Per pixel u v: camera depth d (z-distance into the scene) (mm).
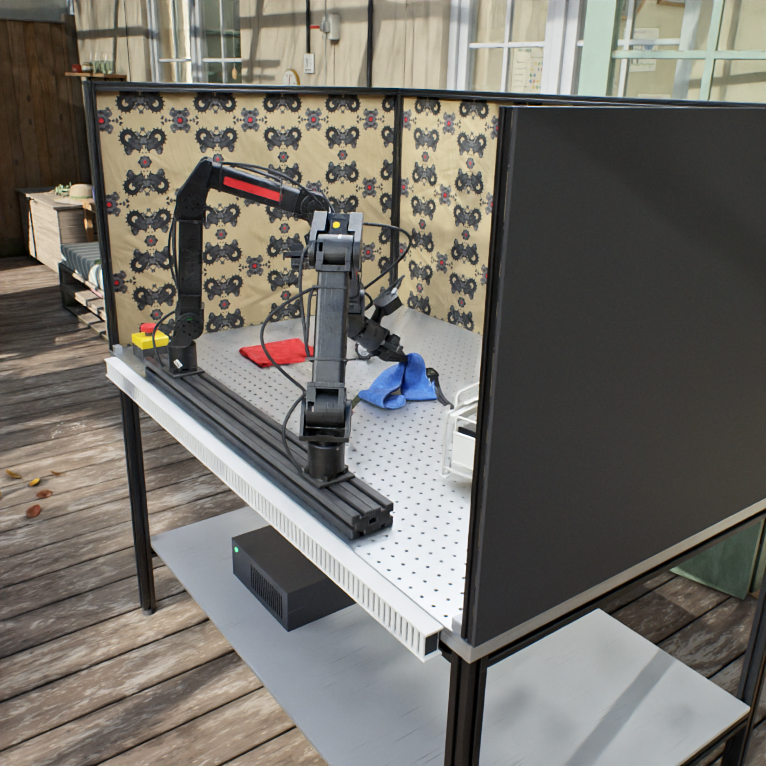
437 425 1614
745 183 1035
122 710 1913
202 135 1975
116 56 5719
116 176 1880
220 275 2117
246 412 1548
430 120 2201
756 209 1070
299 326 2228
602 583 1130
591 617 1931
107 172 1865
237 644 1805
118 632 2178
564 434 962
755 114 1002
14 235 6464
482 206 2098
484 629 983
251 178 1617
